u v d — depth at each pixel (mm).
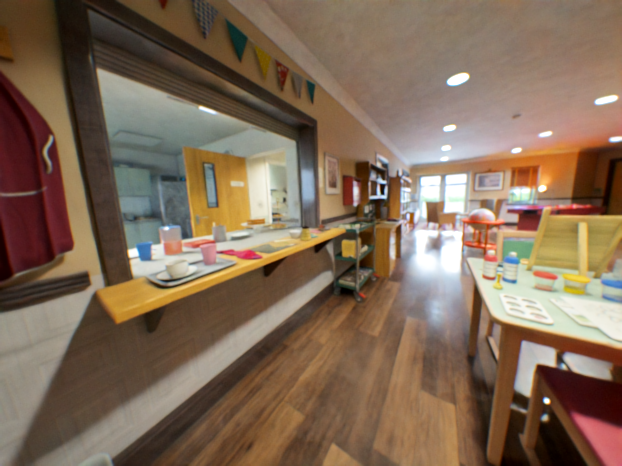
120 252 762
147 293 678
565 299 799
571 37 1544
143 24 781
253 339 1390
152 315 778
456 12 1315
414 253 3988
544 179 6145
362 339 1625
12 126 536
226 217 3247
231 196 3306
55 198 609
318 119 1977
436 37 1527
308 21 1354
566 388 704
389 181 4824
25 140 555
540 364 815
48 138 590
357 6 1257
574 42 1597
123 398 801
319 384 1241
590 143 5138
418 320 1843
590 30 1475
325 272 2267
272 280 1527
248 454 901
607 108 2927
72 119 654
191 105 1222
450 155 6245
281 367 1379
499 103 2695
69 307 669
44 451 631
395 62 1807
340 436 960
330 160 2216
